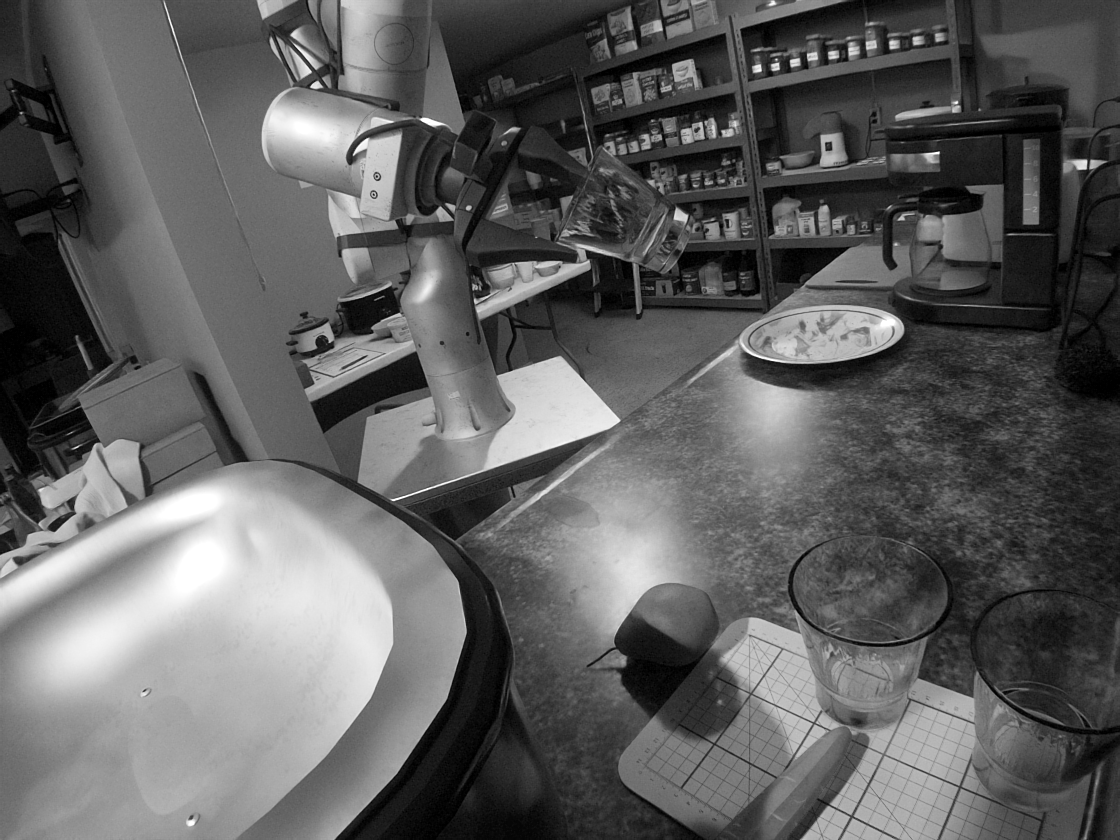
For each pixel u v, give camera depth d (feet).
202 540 1.538
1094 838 0.822
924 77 9.438
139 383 3.655
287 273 8.747
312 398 6.818
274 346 3.565
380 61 1.903
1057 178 2.248
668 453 2.475
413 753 0.654
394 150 1.720
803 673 1.363
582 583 1.880
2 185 9.659
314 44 2.707
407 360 10.471
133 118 2.783
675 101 11.599
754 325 3.387
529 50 14.868
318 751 0.962
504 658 0.796
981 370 2.432
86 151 4.100
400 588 0.941
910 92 9.734
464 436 3.437
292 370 3.669
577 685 1.518
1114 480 1.605
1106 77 7.446
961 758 1.055
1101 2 7.027
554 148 1.898
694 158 13.573
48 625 1.306
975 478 1.824
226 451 4.955
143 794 0.960
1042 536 1.515
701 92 11.117
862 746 1.152
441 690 0.728
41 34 3.795
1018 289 2.573
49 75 4.079
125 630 1.376
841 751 1.080
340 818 0.585
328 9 2.033
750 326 3.383
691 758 1.242
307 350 8.244
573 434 3.177
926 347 2.764
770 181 11.046
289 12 2.588
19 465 12.244
